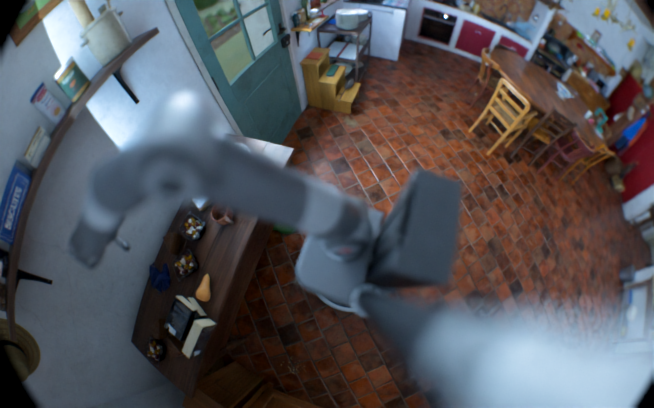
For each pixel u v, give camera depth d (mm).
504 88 1571
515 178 1826
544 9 1372
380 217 618
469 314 81
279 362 1245
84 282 425
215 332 780
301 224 327
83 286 416
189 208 929
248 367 1215
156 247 885
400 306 159
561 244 1458
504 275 1424
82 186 418
